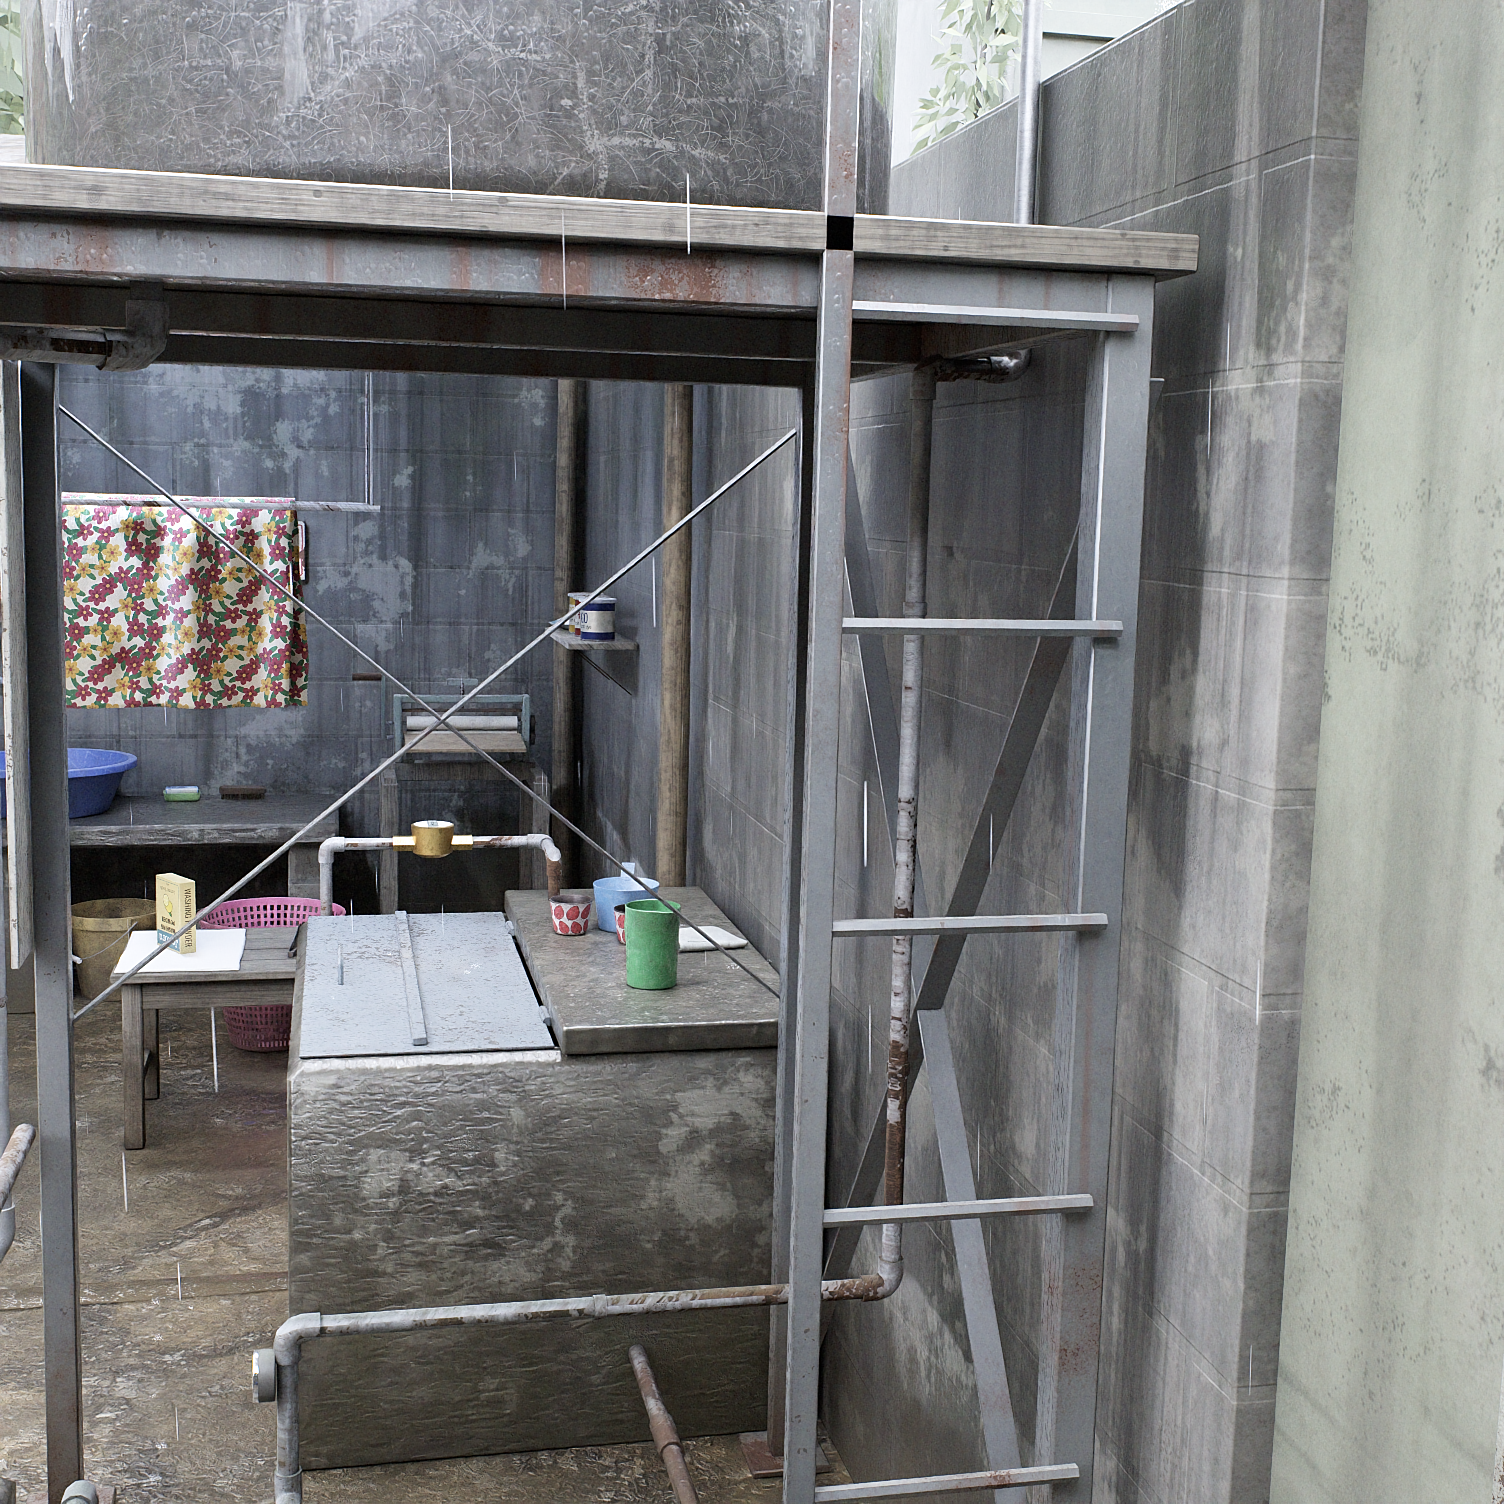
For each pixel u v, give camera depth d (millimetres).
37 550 2820
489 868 6781
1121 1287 2125
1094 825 1911
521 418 6591
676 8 1864
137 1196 4449
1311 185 1706
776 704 3777
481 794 6739
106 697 5146
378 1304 3211
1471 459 1542
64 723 2883
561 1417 3311
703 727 4528
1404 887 1641
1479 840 1533
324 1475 3217
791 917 3158
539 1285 3269
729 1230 3333
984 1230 2574
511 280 1718
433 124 1809
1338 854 1749
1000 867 2506
